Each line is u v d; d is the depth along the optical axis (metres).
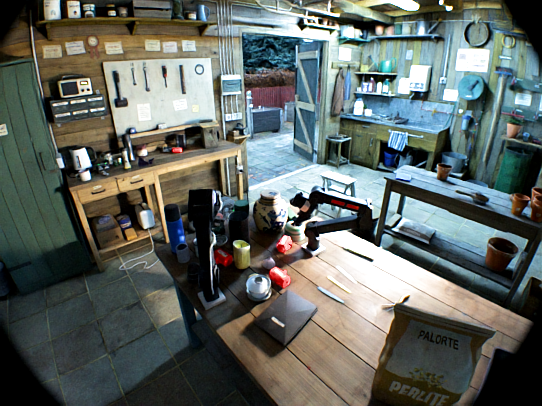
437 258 2.406
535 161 3.083
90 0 1.977
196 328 1.536
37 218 1.908
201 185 3.310
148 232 2.632
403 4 2.929
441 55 3.680
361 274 1.171
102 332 1.728
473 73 3.423
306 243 1.366
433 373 0.548
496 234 2.697
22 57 1.787
